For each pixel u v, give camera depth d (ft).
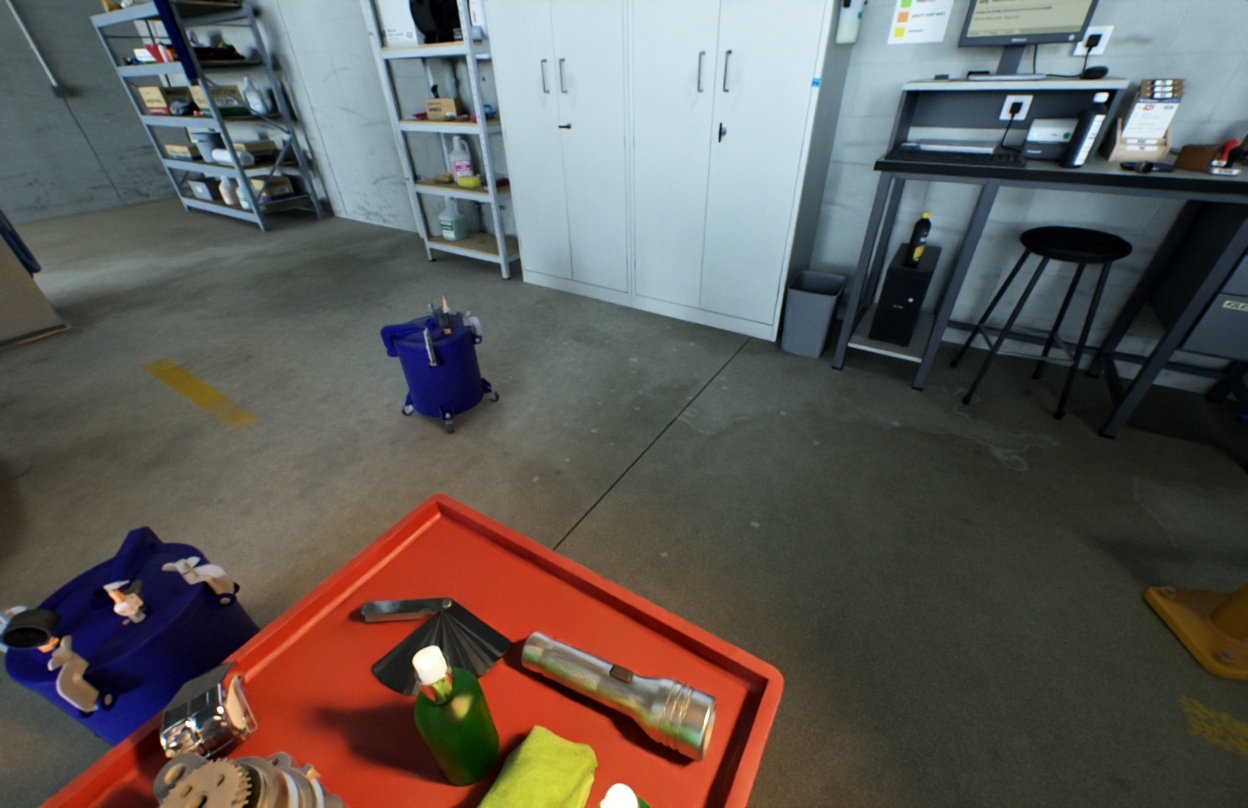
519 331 9.222
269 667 1.436
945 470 5.796
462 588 1.638
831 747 3.489
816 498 5.482
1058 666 3.906
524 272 11.260
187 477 6.071
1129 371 7.269
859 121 7.630
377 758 1.236
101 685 2.894
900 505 5.361
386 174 14.695
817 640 4.137
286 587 4.715
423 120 10.901
